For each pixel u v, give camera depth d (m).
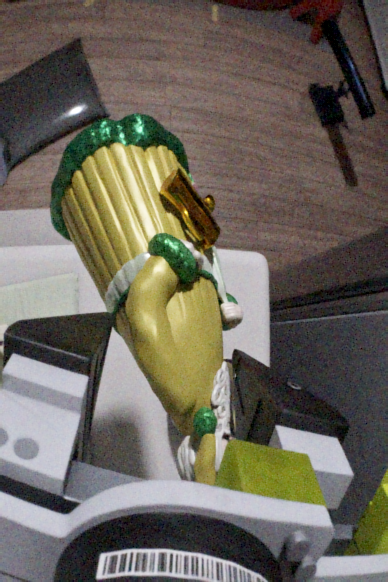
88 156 0.151
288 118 1.434
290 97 1.439
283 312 0.634
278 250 1.415
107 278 0.153
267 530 0.064
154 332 0.131
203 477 0.133
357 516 0.400
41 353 0.090
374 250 0.378
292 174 1.434
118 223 0.146
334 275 0.464
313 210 1.457
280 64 1.430
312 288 0.523
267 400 0.109
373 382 0.385
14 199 1.177
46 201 1.207
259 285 0.372
